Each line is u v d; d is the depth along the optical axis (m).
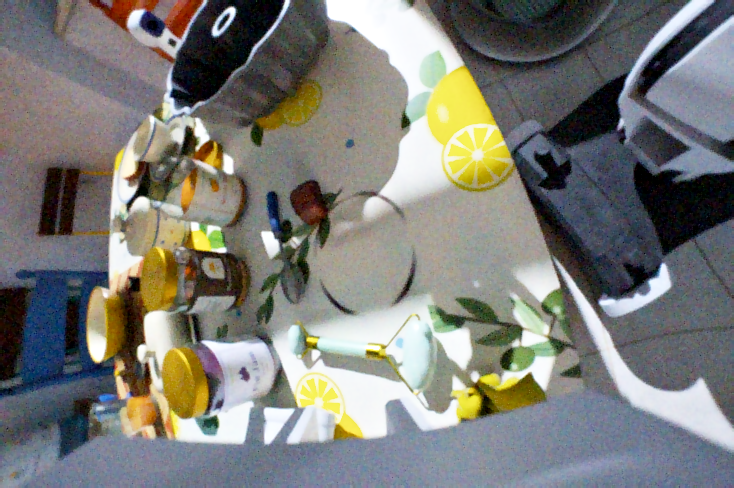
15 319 1.023
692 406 0.592
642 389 0.640
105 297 0.444
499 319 0.208
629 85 0.326
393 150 0.267
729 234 0.595
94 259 1.417
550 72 0.856
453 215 0.234
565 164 0.663
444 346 0.225
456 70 0.245
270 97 0.303
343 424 0.259
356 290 0.269
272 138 0.351
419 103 0.260
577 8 0.699
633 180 0.590
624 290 0.617
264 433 0.239
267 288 0.324
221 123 0.321
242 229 0.357
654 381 0.629
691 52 0.240
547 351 0.188
